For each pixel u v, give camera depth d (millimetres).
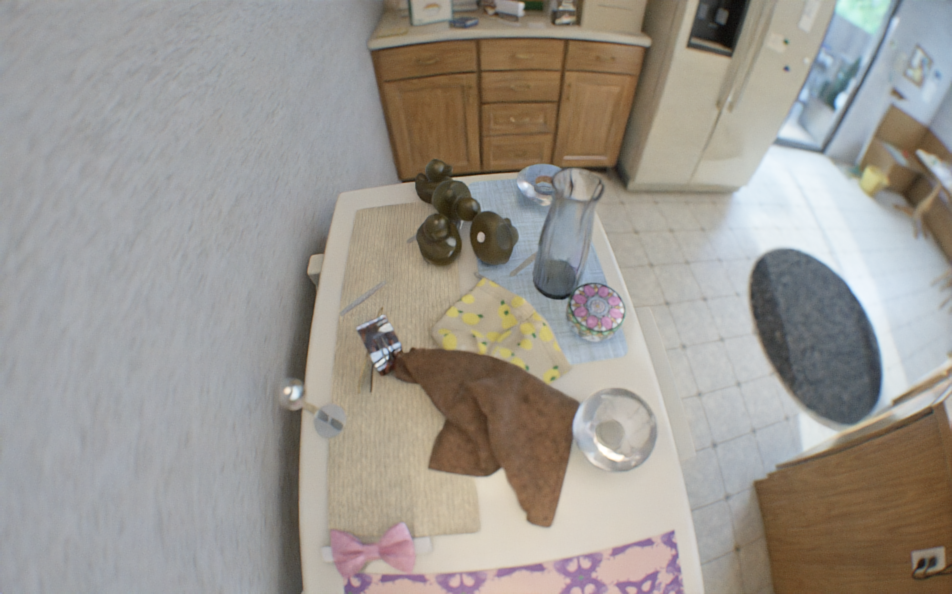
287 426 533
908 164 2042
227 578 272
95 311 188
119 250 220
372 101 1319
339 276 593
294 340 612
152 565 175
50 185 127
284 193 601
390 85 1381
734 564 939
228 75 377
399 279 583
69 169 146
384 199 696
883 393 1238
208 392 347
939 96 1471
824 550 663
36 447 98
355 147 1087
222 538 295
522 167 1892
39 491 88
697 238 1803
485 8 1299
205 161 357
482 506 404
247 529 349
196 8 262
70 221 156
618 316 503
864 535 523
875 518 504
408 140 1660
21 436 86
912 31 1057
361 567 354
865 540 513
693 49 1162
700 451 1204
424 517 391
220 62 350
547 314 552
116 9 138
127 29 165
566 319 547
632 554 362
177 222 311
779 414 1255
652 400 476
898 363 1325
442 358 468
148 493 209
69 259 157
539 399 454
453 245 575
